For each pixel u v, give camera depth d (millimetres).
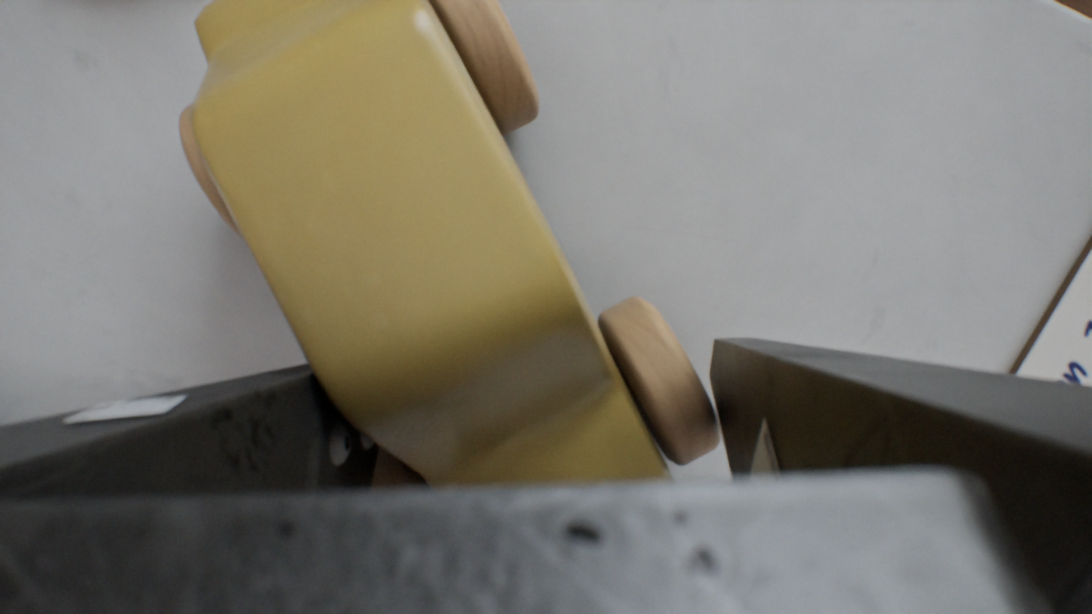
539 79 155
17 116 159
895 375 66
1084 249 151
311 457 95
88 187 158
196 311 157
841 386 67
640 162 155
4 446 51
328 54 95
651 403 122
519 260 94
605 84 155
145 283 158
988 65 152
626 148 155
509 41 125
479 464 119
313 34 98
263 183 95
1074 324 148
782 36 154
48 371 158
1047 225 152
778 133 154
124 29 158
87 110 158
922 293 153
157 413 65
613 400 120
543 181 155
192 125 98
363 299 94
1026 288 152
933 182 153
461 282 94
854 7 153
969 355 152
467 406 104
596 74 155
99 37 158
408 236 94
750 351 101
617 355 127
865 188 153
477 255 94
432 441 108
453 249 94
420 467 115
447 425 106
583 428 120
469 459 118
